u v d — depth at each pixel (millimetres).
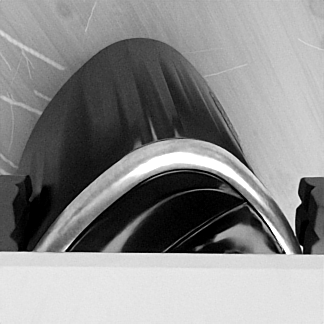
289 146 203
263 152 202
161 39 176
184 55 179
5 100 177
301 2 177
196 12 173
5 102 178
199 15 174
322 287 81
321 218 123
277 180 209
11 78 174
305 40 183
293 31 181
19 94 177
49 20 167
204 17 174
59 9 166
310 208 128
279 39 182
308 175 210
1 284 81
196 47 179
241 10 175
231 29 178
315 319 75
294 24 180
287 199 214
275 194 212
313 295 79
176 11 172
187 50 179
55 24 168
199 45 179
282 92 191
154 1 170
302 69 188
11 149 186
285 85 190
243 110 192
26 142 186
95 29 171
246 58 183
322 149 205
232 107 191
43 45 171
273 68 186
